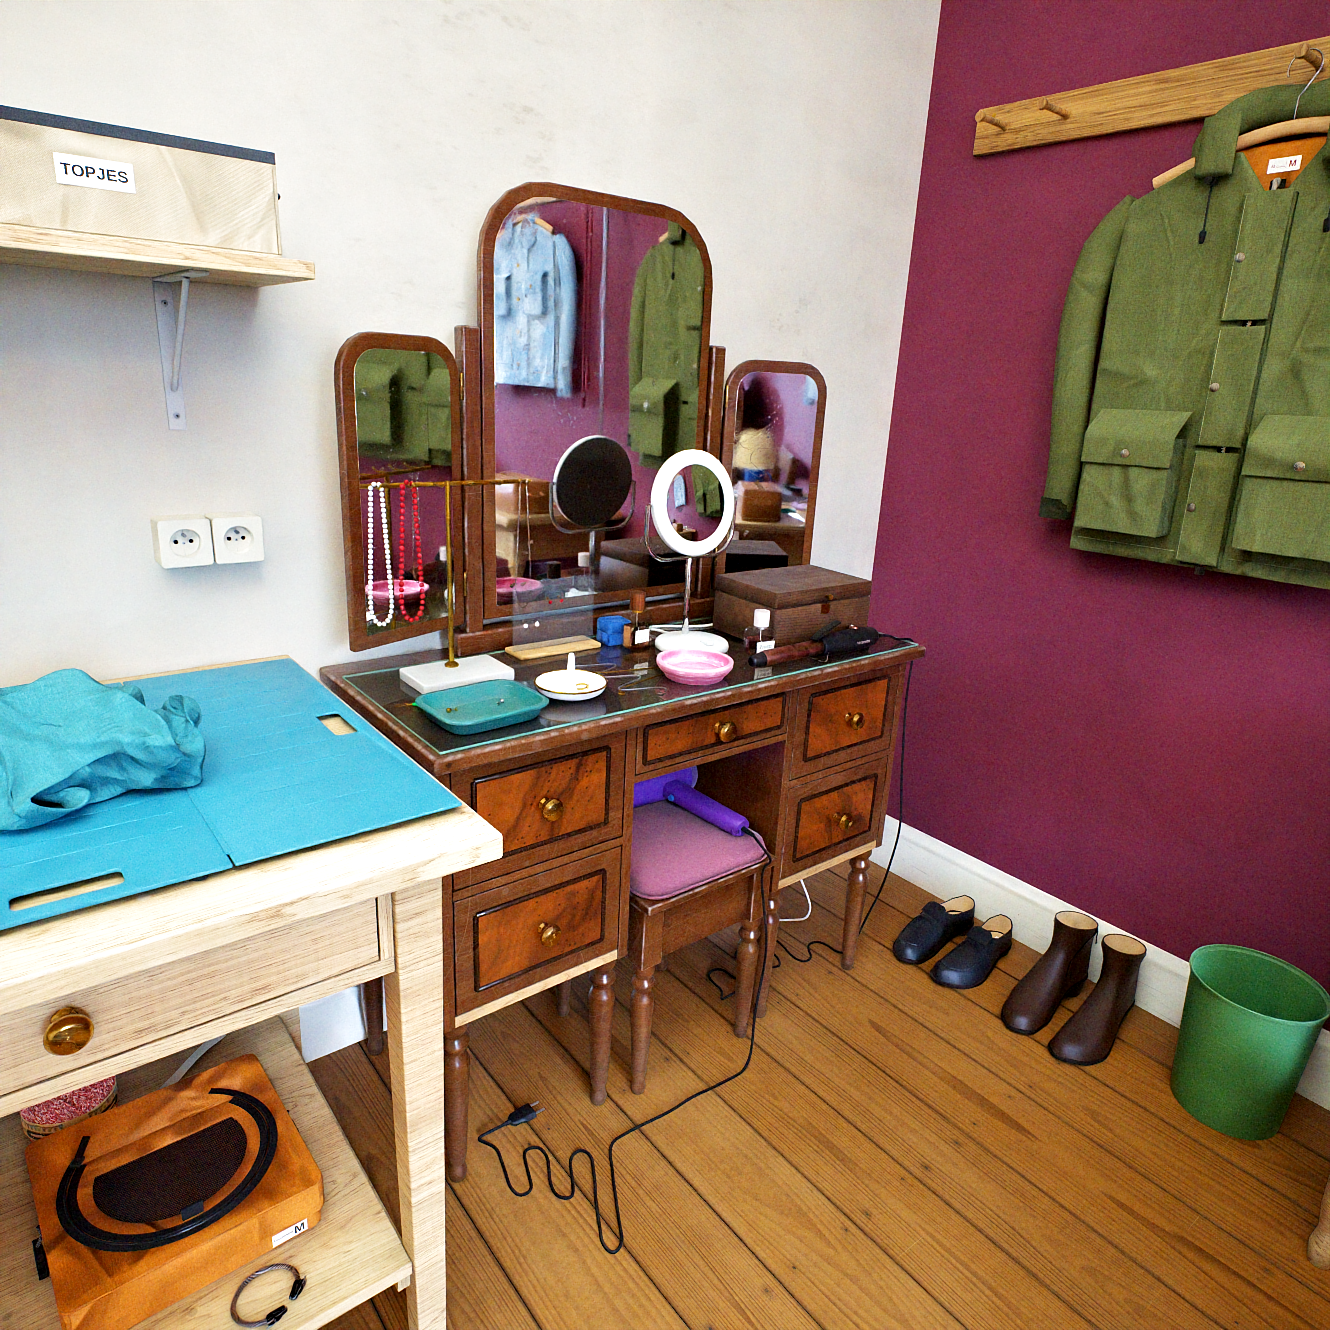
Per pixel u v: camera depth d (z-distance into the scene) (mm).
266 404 1296
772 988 1879
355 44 1245
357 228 1309
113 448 1195
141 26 1097
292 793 934
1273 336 1444
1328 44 1398
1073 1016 1756
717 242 1708
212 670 1281
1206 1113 1571
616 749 1334
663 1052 1681
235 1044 1372
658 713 1326
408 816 899
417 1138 997
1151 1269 1311
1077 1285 1282
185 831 849
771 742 1551
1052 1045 1721
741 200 1717
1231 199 1459
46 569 1184
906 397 2113
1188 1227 1381
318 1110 1260
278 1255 1054
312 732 1088
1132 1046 1763
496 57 1366
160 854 808
